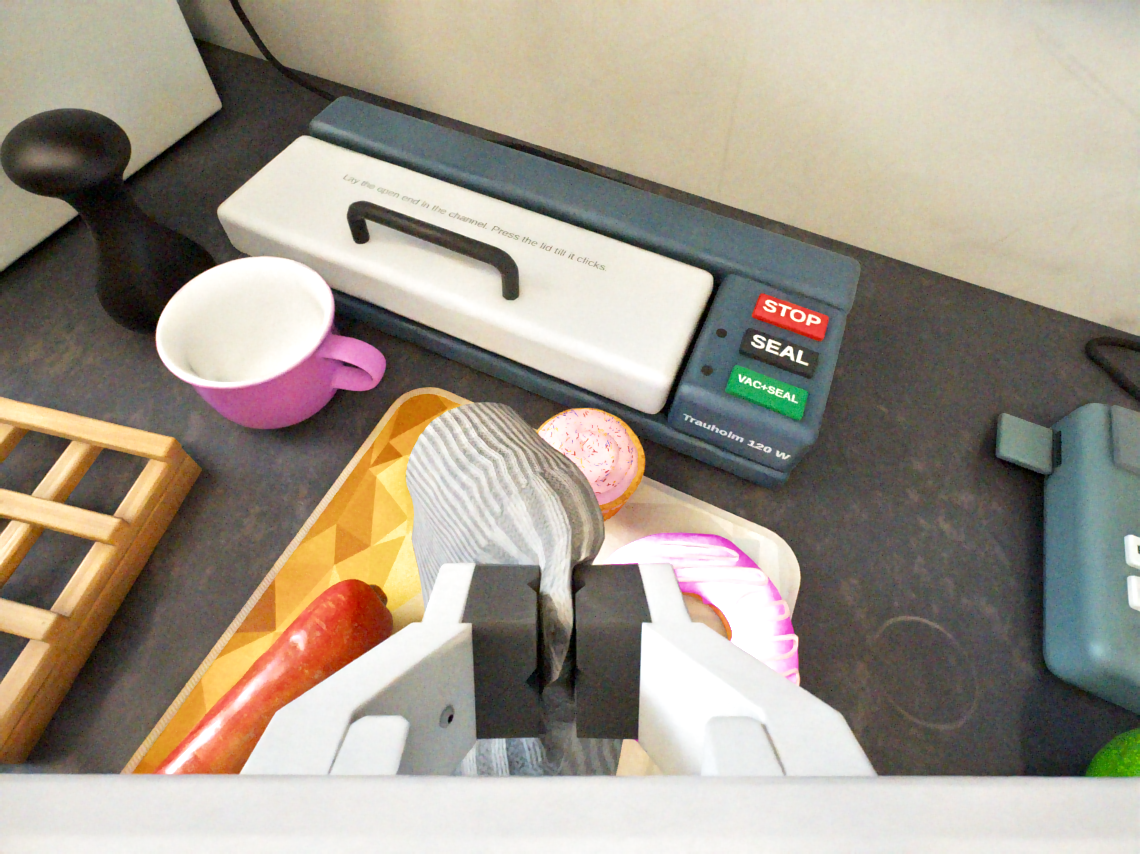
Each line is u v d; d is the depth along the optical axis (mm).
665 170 514
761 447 329
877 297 452
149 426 374
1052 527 340
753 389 320
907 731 295
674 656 72
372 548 335
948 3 349
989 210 427
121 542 306
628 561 300
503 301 352
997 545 349
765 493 362
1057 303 457
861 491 365
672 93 458
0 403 334
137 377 393
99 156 312
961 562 343
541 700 89
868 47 382
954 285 462
